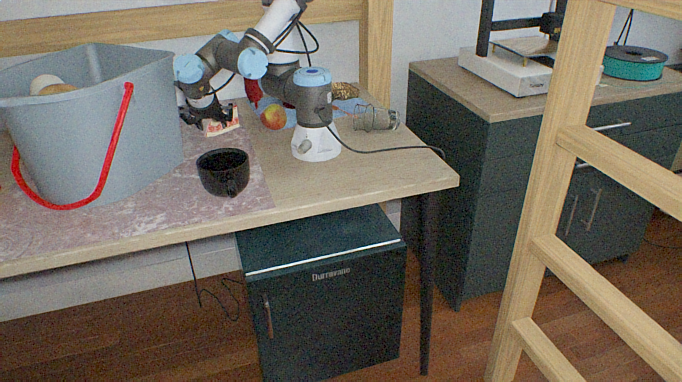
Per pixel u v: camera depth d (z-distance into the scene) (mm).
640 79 1478
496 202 1456
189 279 1887
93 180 973
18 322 1716
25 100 845
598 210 1636
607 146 894
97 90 889
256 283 1175
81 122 903
